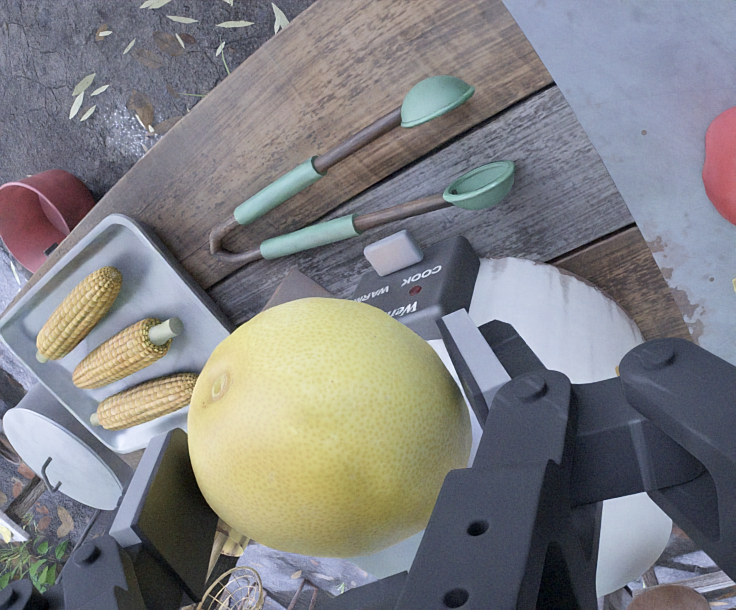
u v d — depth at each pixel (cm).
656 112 34.1
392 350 11.4
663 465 7.7
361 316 11.9
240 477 10.2
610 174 37.5
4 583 251.2
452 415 12.0
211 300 53.7
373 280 41.6
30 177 146.2
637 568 34.9
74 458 95.4
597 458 7.9
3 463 266.7
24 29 128.8
